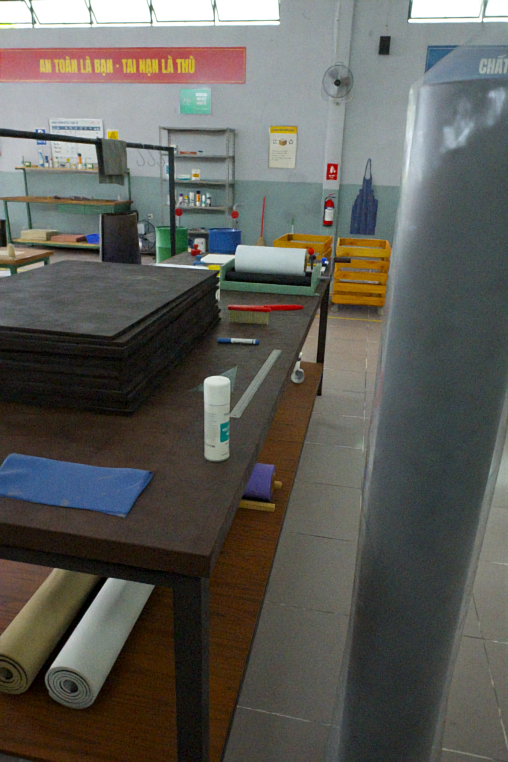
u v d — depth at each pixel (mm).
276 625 1891
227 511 941
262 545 1915
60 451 1117
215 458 1094
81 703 1316
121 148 2801
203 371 1572
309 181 8645
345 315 5911
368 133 8245
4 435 1174
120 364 1246
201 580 882
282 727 1548
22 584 1705
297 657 1770
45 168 9104
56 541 884
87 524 895
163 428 1227
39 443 1145
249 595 1690
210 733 1277
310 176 8616
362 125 8224
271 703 1616
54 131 9156
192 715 992
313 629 1880
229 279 2635
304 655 1779
